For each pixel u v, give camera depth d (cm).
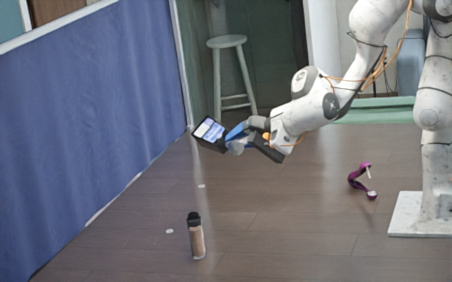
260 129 223.2
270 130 222.3
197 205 276.5
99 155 283.5
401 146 303.3
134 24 312.2
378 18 211.8
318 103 209.6
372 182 275.1
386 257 224.7
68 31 265.5
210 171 305.3
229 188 287.0
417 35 580.1
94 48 280.8
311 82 214.8
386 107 364.8
